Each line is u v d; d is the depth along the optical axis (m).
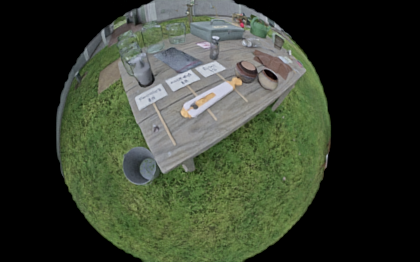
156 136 0.287
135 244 0.639
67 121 1.273
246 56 0.412
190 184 0.912
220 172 0.968
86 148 1.069
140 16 2.847
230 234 0.729
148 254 0.587
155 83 0.353
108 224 0.696
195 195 0.876
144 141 1.087
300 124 1.099
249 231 0.718
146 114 0.311
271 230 0.641
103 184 0.907
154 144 0.280
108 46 2.465
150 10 1.822
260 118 1.143
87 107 1.322
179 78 0.350
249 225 0.750
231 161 0.992
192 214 0.835
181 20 2.668
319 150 0.900
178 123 0.298
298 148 0.970
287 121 1.084
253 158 0.985
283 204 0.760
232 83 0.326
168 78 0.358
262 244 0.562
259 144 1.039
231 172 0.964
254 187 0.896
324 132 1.005
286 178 0.877
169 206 0.866
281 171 0.924
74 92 1.601
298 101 1.192
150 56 0.424
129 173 0.805
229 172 0.942
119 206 0.841
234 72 0.365
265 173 0.921
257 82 0.349
